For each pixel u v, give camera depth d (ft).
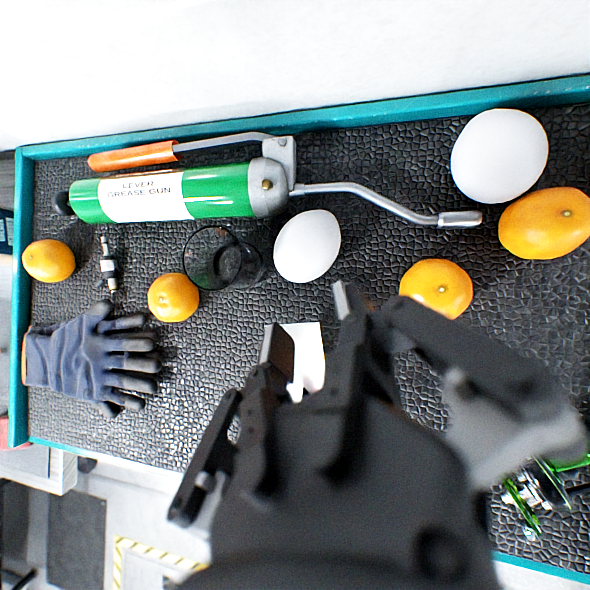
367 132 0.957
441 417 0.904
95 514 5.338
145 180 0.981
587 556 0.807
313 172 1.006
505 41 0.688
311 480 0.252
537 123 0.680
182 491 0.364
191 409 1.147
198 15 0.658
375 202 0.866
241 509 0.282
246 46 0.736
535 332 0.835
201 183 0.918
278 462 0.289
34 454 1.747
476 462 0.197
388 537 0.183
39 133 1.222
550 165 0.822
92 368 1.184
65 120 1.114
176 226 1.158
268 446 0.296
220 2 0.625
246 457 0.291
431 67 0.776
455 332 0.257
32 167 1.368
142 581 5.076
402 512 0.188
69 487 1.758
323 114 0.944
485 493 0.205
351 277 0.975
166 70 0.831
